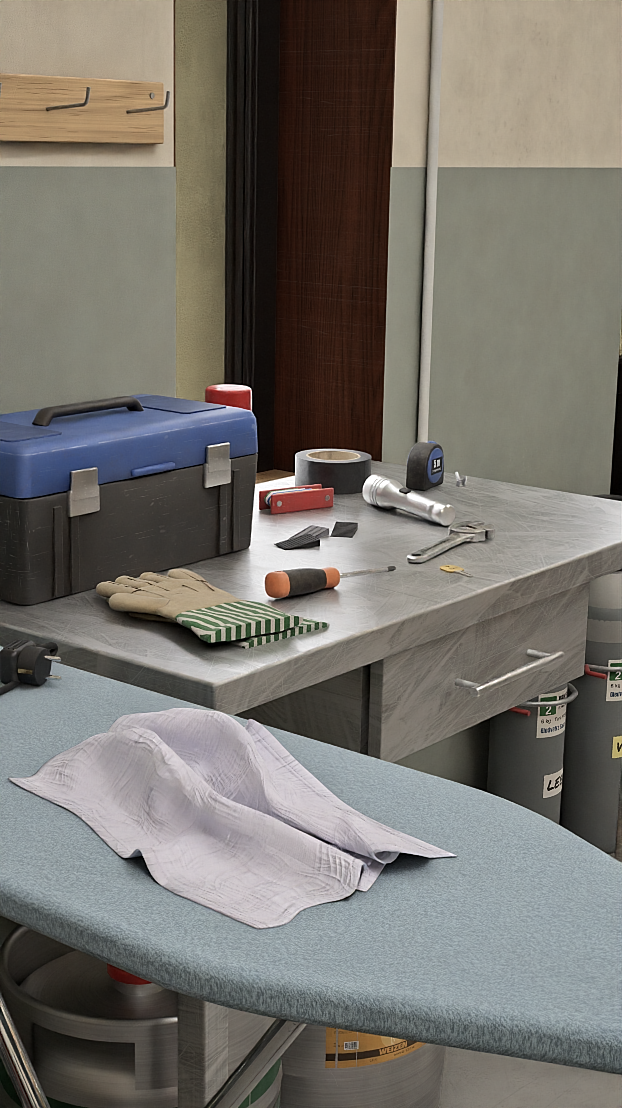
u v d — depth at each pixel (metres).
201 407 2.081
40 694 1.558
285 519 2.296
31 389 2.147
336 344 2.797
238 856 1.204
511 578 2.008
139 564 1.969
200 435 2.010
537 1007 1.011
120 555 1.940
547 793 3.096
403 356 2.779
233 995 1.049
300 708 1.925
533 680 2.108
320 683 1.898
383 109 2.654
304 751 1.427
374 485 2.365
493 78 2.850
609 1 3.105
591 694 3.277
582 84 3.080
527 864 1.211
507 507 2.402
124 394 2.281
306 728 1.924
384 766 1.396
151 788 1.262
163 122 2.228
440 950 1.080
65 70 2.103
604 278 3.264
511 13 2.860
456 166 2.808
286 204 2.811
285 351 2.869
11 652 1.570
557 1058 0.996
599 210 3.204
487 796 1.336
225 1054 1.760
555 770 3.098
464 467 2.982
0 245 2.067
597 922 1.123
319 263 2.789
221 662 1.663
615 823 3.346
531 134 2.973
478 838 1.255
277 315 2.866
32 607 1.843
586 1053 0.989
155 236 2.276
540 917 1.129
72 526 1.863
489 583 1.983
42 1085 1.968
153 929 1.100
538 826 1.280
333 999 1.028
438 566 2.058
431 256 2.761
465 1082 2.535
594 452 3.350
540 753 3.070
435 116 2.706
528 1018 1.001
